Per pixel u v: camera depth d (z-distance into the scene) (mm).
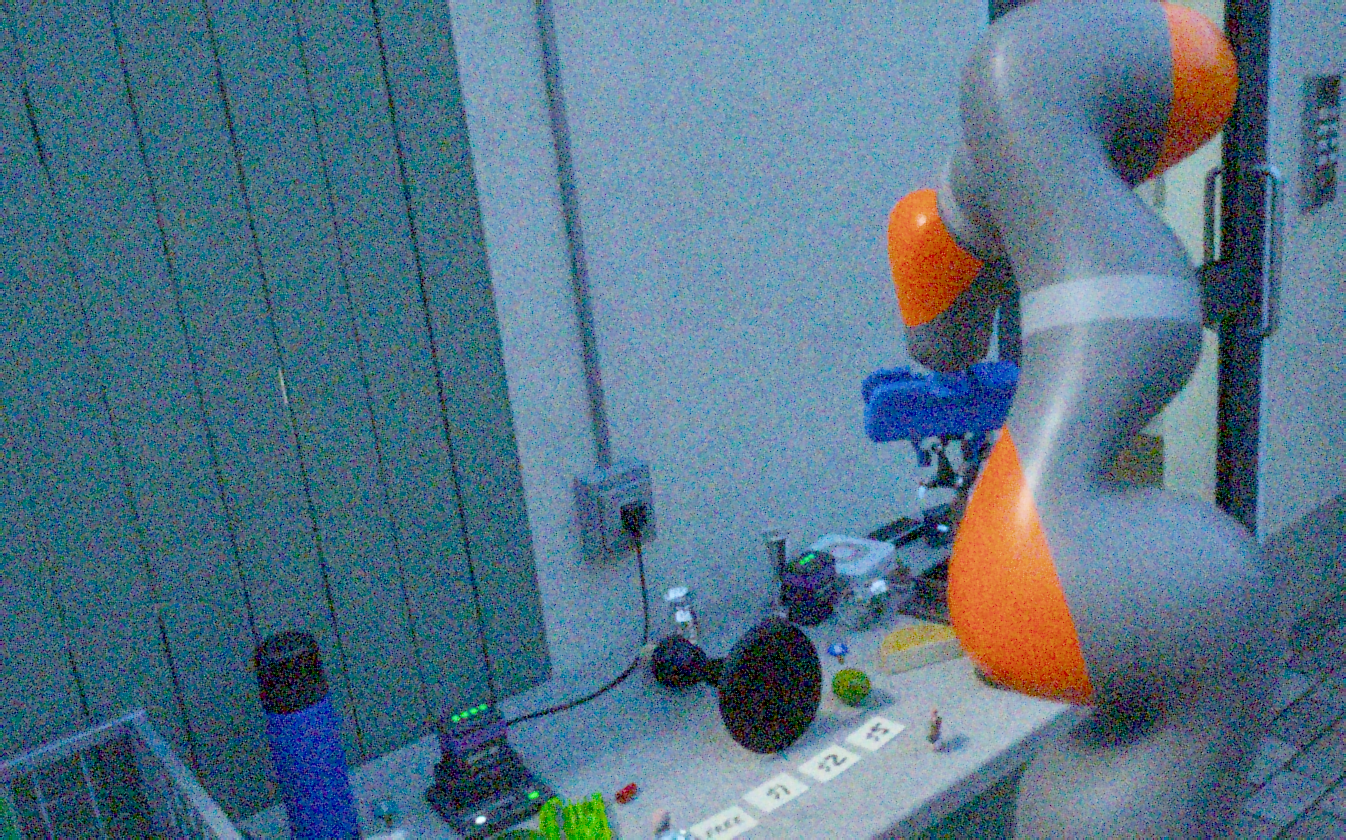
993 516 928
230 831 1129
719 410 1879
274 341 1452
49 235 1278
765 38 1817
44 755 1320
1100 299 917
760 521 1972
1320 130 2858
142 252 1333
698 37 1740
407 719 1634
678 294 1793
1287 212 2884
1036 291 959
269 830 1472
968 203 1157
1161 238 930
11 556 1302
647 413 1793
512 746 1592
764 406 1937
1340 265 3098
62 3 1247
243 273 1408
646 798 1446
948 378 1465
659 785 1468
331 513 1519
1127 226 924
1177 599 858
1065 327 930
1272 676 886
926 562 1992
